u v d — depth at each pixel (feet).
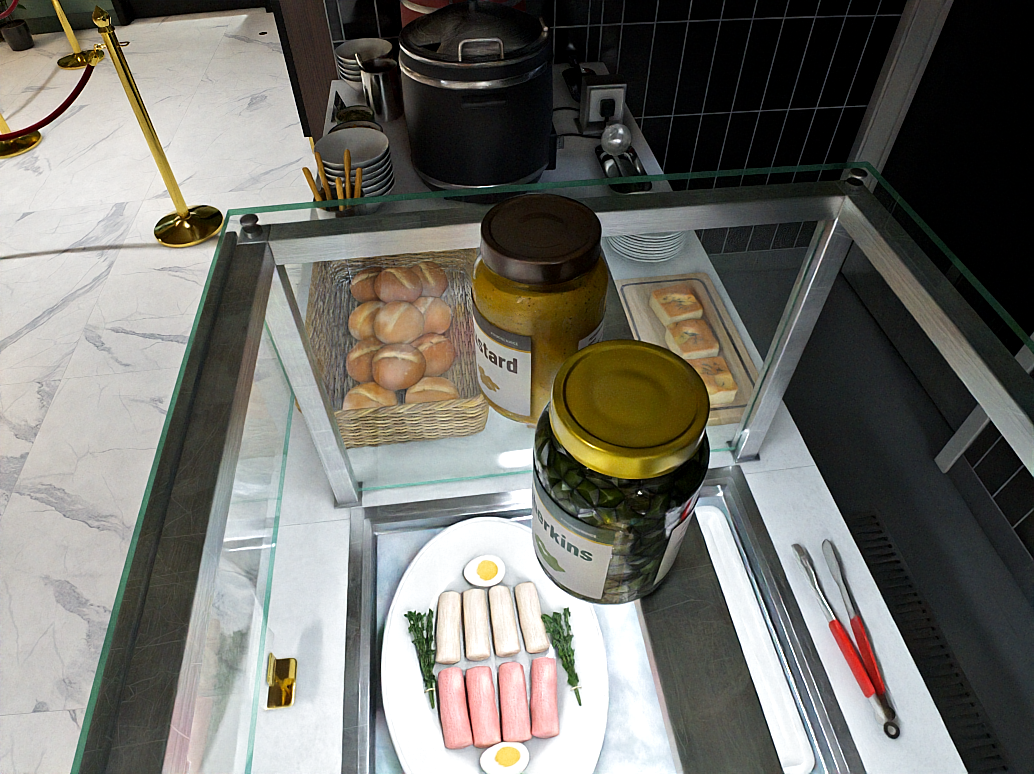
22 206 10.367
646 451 0.876
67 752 5.032
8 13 11.772
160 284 8.943
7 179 10.961
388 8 5.977
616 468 0.894
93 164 11.209
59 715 5.220
